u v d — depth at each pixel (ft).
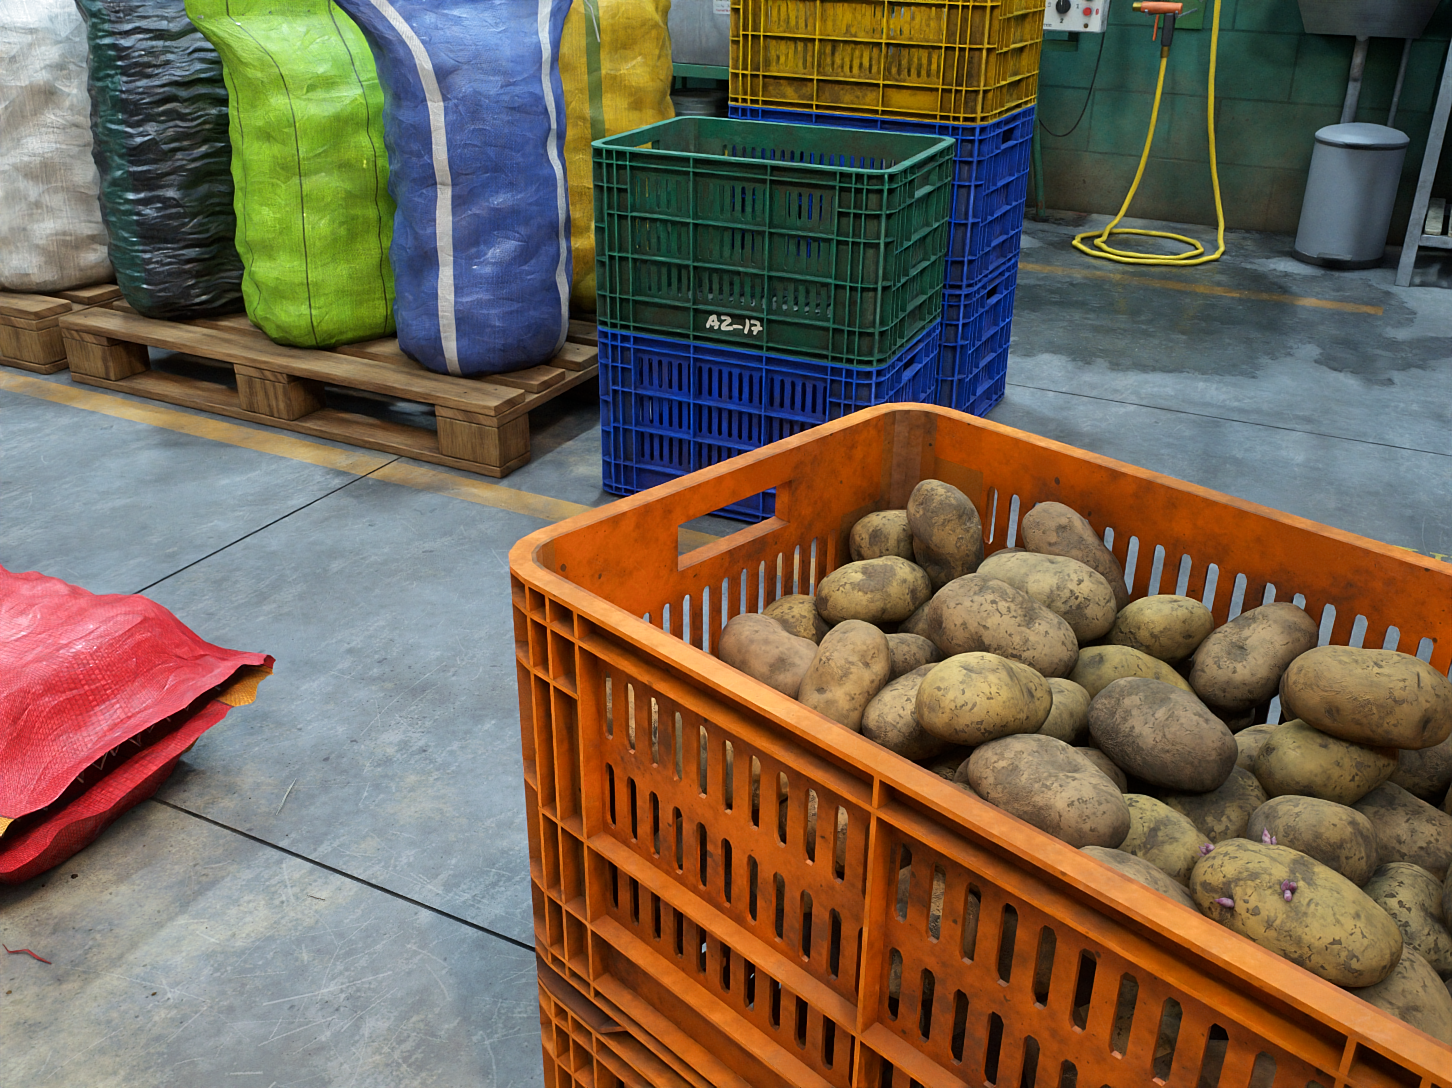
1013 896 1.893
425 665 6.173
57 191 9.744
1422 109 13.187
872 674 2.663
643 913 2.630
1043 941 2.253
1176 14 12.838
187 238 9.066
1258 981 1.587
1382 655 2.304
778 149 7.802
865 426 3.250
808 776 2.070
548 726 2.646
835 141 7.638
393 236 8.219
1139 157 14.563
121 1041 4.153
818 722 2.063
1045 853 1.787
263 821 5.135
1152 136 13.509
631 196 7.085
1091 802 2.113
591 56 8.792
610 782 2.856
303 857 4.964
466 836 5.065
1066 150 14.885
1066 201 15.098
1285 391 9.691
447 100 7.676
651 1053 2.781
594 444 8.644
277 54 8.168
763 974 2.397
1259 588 2.818
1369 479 8.244
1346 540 2.663
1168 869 2.153
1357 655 2.299
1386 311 11.581
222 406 9.015
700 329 7.246
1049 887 1.829
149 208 8.960
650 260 7.210
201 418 8.999
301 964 4.456
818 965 2.272
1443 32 12.865
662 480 7.742
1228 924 1.966
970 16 7.545
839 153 7.655
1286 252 13.460
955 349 8.402
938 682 2.323
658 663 2.337
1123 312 11.479
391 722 5.750
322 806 5.222
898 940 2.102
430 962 4.470
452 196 7.880
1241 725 2.784
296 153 8.278
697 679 2.270
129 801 5.119
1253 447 8.703
